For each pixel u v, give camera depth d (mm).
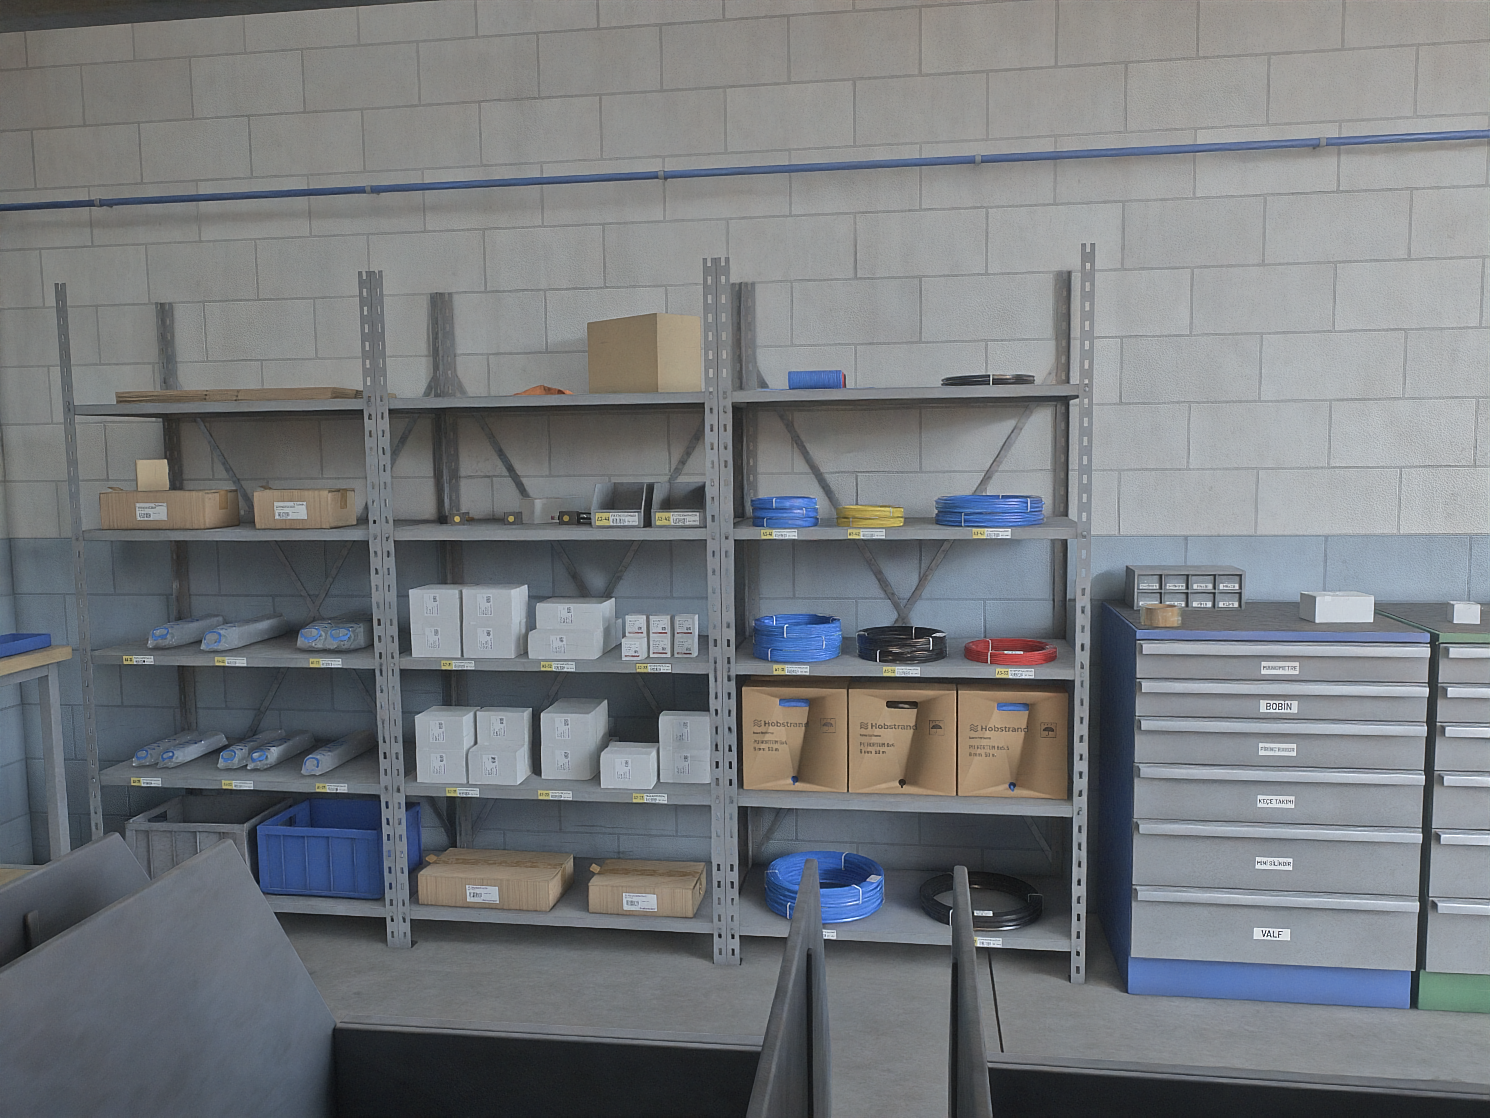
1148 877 3073
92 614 4112
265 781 3519
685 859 3872
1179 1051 2842
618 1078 333
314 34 3790
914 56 3519
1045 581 3611
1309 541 3484
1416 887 2974
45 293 4020
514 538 3328
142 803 4155
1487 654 2868
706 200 3653
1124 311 3500
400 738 3436
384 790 3456
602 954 3433
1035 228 3515
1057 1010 3056
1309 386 3443
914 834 3749
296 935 3599
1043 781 3232
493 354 3804
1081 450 3069
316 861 3580
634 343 3414
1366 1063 2775
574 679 3870
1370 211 3373
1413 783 2923
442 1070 340
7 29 352
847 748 3332
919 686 3312
